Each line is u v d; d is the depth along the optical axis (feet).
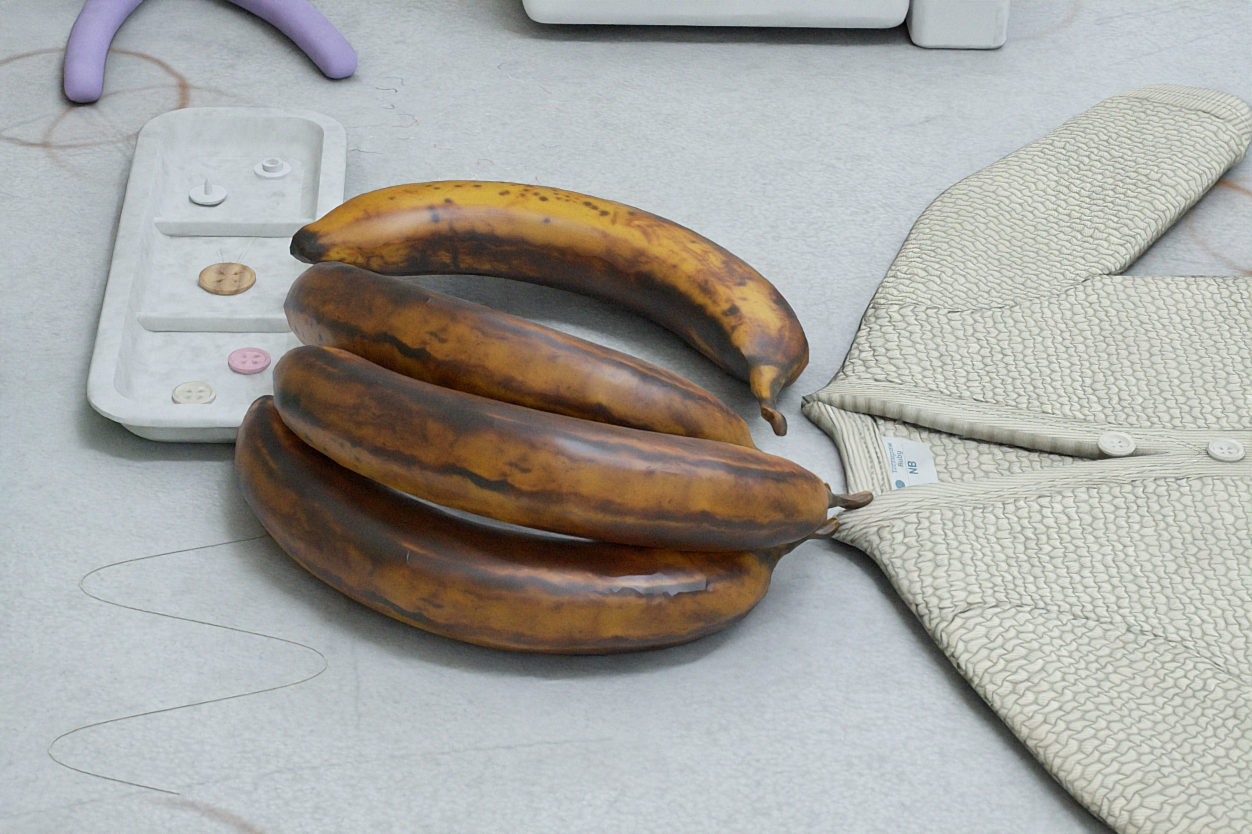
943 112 3.642
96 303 3.197
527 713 2.639
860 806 2.549
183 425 2.923
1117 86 3.719
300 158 3.454
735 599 2.688
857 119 3.619
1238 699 2.634
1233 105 3.541
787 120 3.610
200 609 2.749
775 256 3.333
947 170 3.517
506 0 3.865
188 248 3.275
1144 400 3.054
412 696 2.653
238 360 3.076
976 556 2.799
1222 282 3.265
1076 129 3.516
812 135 3.579
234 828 2.497
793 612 2.778
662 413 2.722
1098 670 2.669
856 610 2.784
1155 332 3.164
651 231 3.144
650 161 3.510
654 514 2.618
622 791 2.555
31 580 2.778
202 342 3.113
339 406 2.696
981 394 3.045
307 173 3.424
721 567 2.688
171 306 3.171
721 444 2.672
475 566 2.652
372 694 2.654
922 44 3.781
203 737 2.595
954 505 2.866
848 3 3.745
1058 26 3.858
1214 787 2.527
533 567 2.652
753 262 3.320
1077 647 2.696
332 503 2.720
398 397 2.669
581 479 2.608
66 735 2.591
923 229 3.336
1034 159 3.458
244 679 2.665
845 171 3.506
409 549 2.670
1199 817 2.487
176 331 3.128
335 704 2.640
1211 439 2.989
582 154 3.518
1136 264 3.346
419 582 2.660
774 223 3.396
